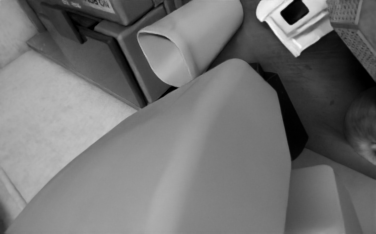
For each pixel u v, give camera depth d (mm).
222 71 67
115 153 62
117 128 96
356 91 270
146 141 53
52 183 85
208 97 54
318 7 208
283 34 259
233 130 52
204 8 264
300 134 355
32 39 840
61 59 716
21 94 702
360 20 89
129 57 327
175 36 238
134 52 328
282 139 66
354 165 343
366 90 237
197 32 251
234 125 53
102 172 58
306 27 233
